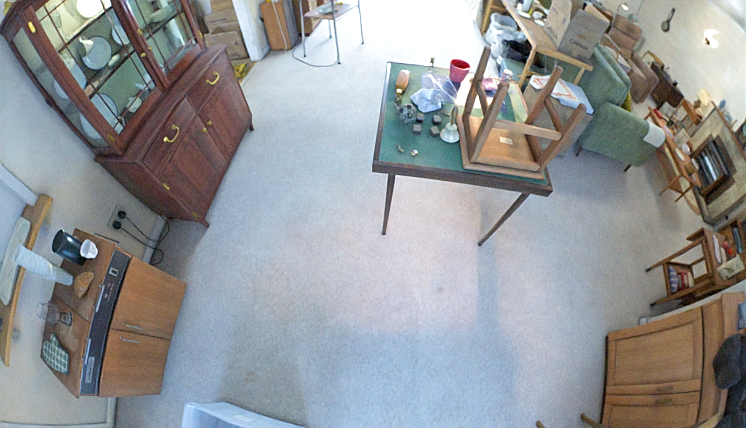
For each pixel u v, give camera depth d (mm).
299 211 1707
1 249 494
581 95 1507
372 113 2101
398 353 1314
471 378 1230
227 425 1114
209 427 1036
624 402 816
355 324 1391
